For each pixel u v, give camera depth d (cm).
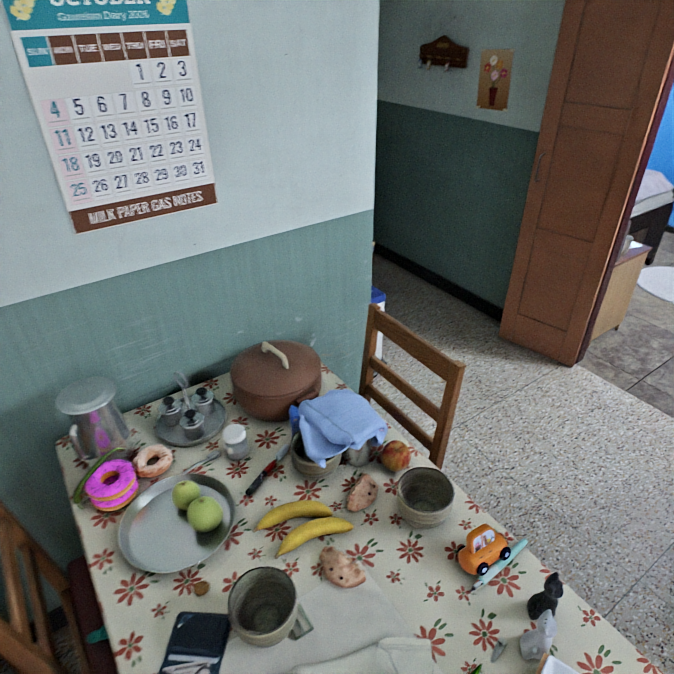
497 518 191.1
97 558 97.7
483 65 258.1
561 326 263.9
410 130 319.4
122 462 109.6
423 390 255.5
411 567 95.8
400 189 347.1
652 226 345.2
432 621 87.1
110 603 90.2
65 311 113.5
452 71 276.2
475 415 239.5
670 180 413.4
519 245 260.1
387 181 356.0
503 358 277.8
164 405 127.7
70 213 104.3
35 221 101.4
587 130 214.8
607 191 219.7
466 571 93.3
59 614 154.2
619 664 80.6
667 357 276.8
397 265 377.5
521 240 258.1
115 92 98.7
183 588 92.6
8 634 78.4
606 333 297.8
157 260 120.8
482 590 91.7
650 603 162.3
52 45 89.3
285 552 96.8
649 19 183.3
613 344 288.1
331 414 115.8
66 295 112.0
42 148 96.2
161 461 115.4
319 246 148.1
